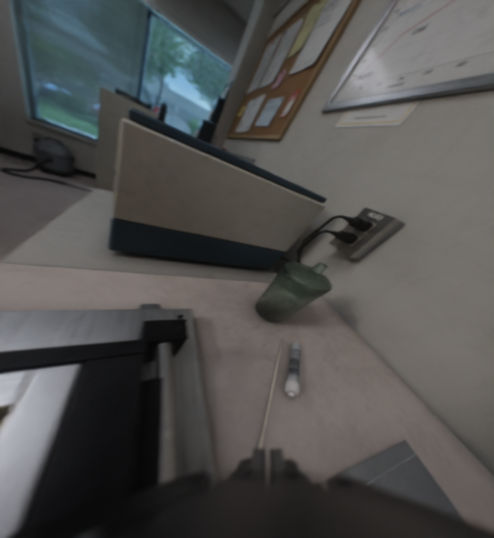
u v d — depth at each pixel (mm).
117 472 76
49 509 64
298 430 179
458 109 314
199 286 311
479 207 272
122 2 1783
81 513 51
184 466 118
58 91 2074
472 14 320
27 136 2262
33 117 2162
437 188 316
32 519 61
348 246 383
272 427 173
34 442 75
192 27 2006
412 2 414
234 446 151
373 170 417
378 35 471
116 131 2138
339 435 190
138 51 2015
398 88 402
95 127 2369
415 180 345
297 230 443
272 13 1111
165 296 263
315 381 235
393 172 380
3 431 74
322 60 624
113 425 87
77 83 2064
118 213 296
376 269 371
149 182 275
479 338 248
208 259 431
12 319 151
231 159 287
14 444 73
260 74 1102
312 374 243
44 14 1713
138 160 251
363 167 439
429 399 275
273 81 933
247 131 1100
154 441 94
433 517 50
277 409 189
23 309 180
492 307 244
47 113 2162
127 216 304
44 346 144
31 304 186
